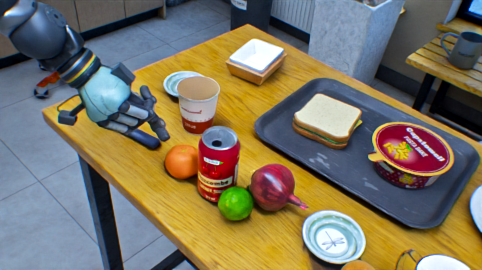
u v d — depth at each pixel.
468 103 2.515
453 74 2.087
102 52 2.825
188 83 0.851
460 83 2.050
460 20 2.468
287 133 0.882
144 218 1.876
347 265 0.611
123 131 0.709
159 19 3.220
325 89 1.008
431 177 0.764
